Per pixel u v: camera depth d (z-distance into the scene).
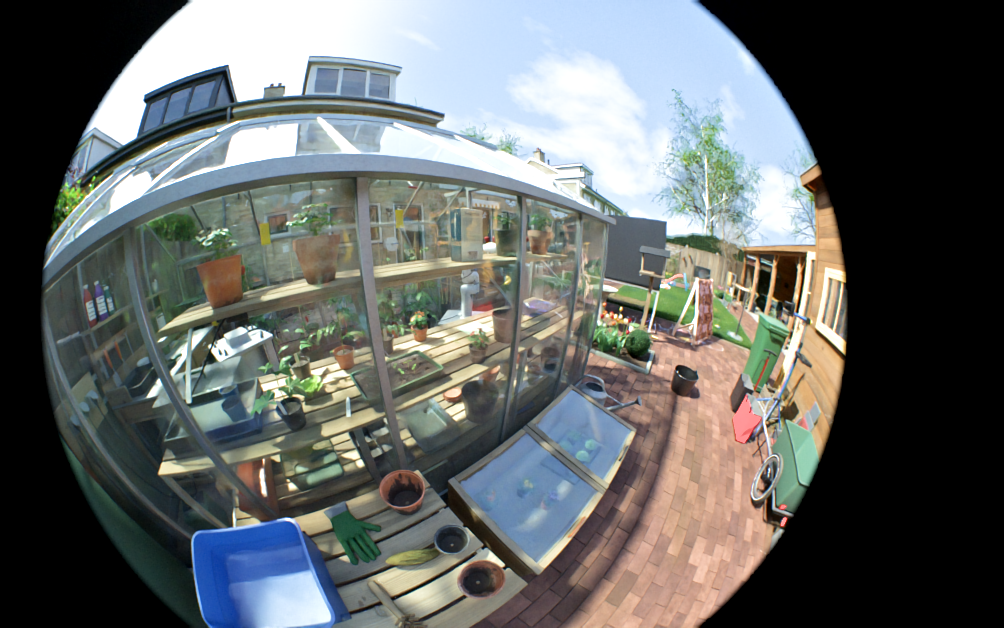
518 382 1.236
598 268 3.375
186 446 0.364
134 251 0.157
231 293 0.428
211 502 0.531
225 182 0.235
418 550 0.389
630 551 0.468
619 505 0.774
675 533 0.398
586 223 3.331
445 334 1.353
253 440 0.534
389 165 0.410
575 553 0.598
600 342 2.477
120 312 0.403
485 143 1.932
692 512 0.441
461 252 0.814
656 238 2.391
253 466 0.833
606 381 1.941
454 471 1.246
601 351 2.467
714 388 1.309
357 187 0.443
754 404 0.595
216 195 0.274
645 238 2.546
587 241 3.415
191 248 1.744
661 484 0.762
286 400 0.658
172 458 0.304
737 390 0.936
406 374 0.903
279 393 0.796
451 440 1.160
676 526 0.436
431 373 0.893
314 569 0.226
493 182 0.580
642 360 2.137
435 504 0.561
